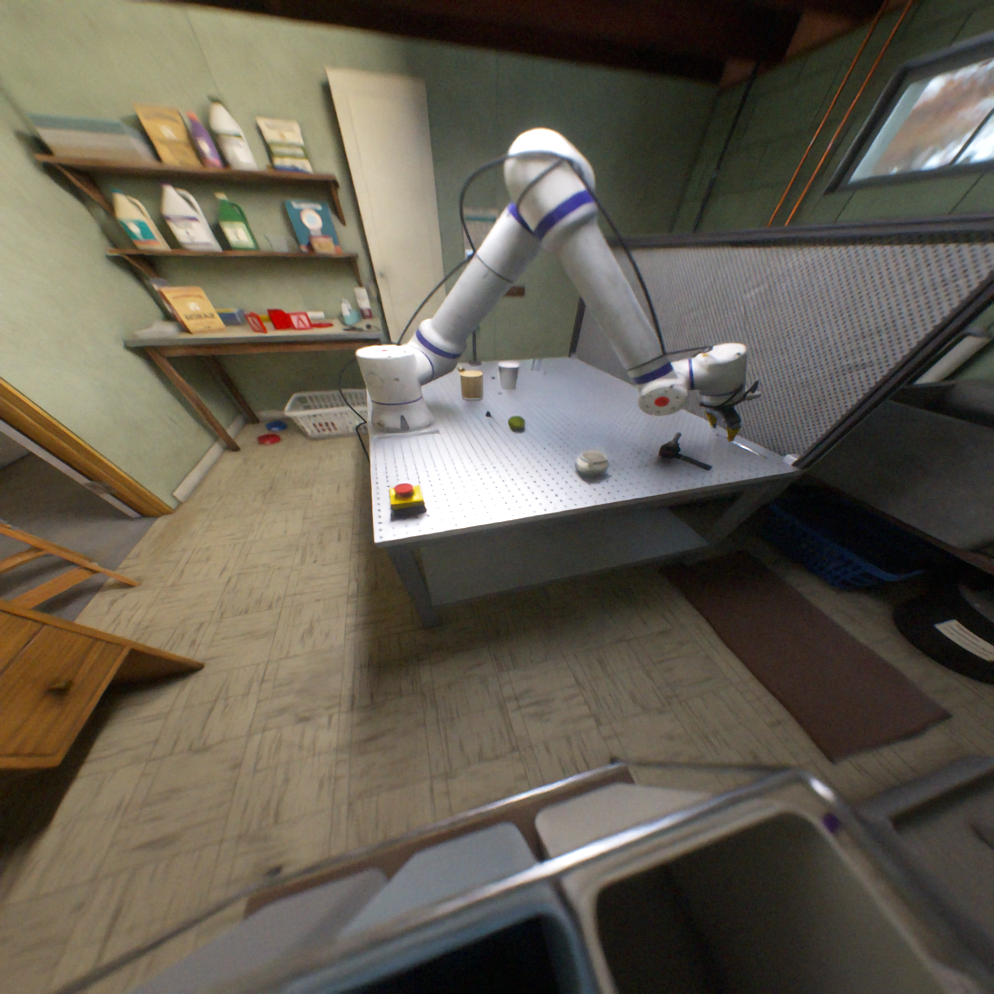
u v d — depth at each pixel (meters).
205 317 1.660
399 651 1.076
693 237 1.028
